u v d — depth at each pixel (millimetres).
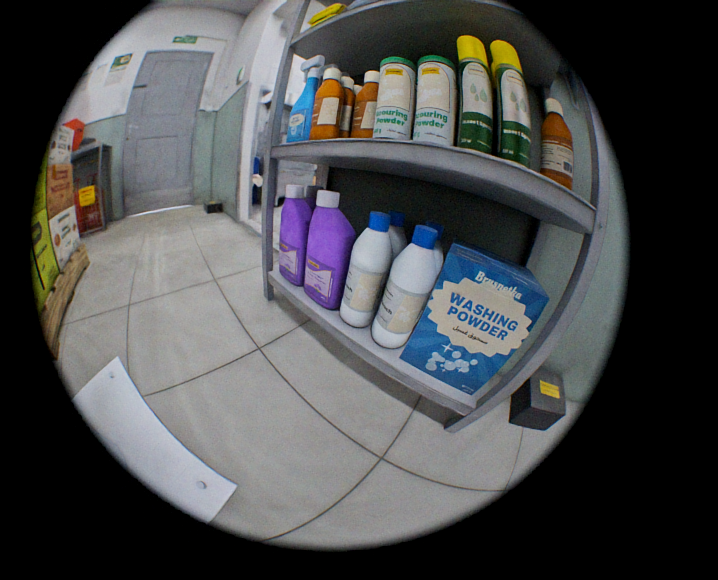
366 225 588
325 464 171
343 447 209
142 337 297
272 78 1845
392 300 307
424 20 130
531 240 253
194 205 1855
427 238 266
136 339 279
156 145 1202
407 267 280
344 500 92
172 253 764
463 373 219
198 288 579
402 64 191
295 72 2022
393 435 229
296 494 100
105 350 172
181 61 852
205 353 352
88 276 330
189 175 1673
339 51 324
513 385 128
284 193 2100
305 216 448
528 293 144
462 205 376
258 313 540
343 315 399
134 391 147
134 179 1132
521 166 116
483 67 108
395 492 96
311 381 355
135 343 266
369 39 251
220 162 1571
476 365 203
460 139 185
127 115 719
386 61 200
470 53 107
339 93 296
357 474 150
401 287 289
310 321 547
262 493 86
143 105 828
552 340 91
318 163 519
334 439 226
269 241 530
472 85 134
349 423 262
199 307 494
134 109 758
